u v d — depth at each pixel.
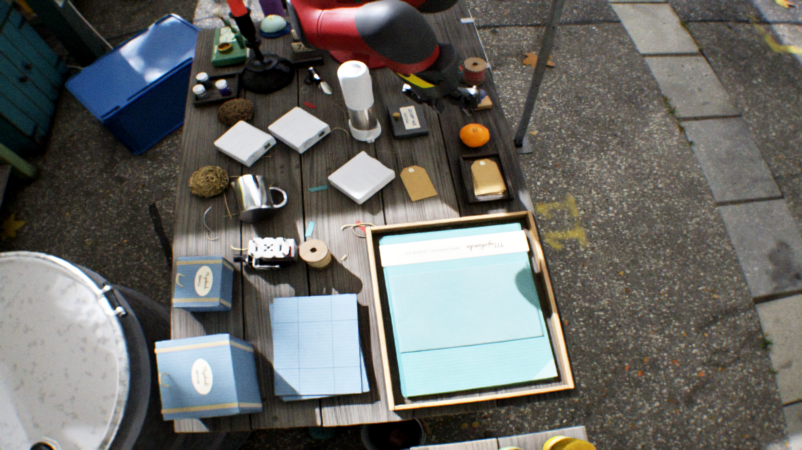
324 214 1.060
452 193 1.064
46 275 0.989
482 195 1.051
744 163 1.946
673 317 1.687
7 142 2.035
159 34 2.030
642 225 1.849
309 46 0.751
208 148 1.152
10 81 1.895
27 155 2.167
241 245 1.045
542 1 2.416
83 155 2.153
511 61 2.234
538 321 0.918
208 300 0.923
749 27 2.308
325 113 1.175
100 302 0.930
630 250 1.809
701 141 2.003
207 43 1.313
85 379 0.886
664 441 1.501
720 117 2.060
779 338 1.617
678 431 1.510
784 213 1.833
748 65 2.185
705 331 1.655
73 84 1.940
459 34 1.267
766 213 1.838
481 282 0.957
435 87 0.815
